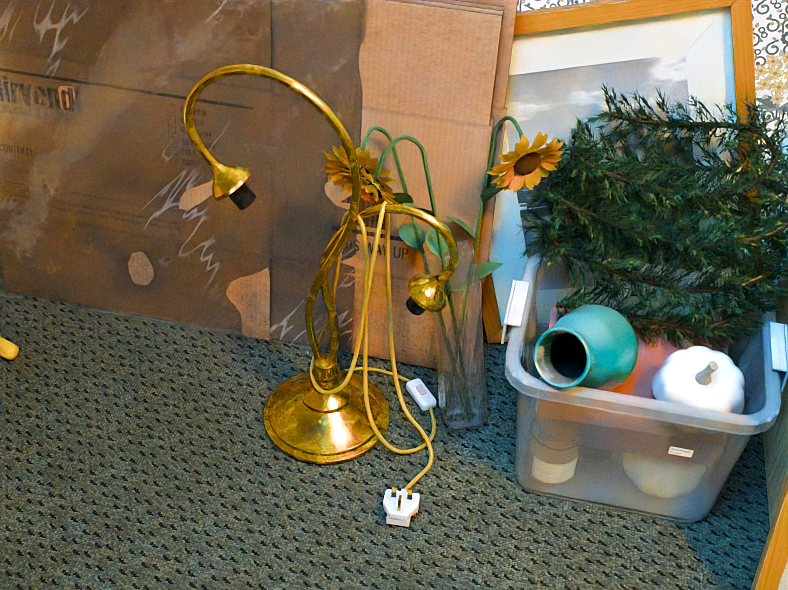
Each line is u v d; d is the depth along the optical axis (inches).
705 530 59.43
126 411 64.84
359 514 59.61
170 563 56.90
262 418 64.71
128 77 62.28
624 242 58.56
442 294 56.03
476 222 62.05
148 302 70.41
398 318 66.61
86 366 67.57
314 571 56.77
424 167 57.11
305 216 64.37
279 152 62.53
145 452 62.50
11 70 63.81
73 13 61.02
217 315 69.64
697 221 60.09
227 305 69.04
